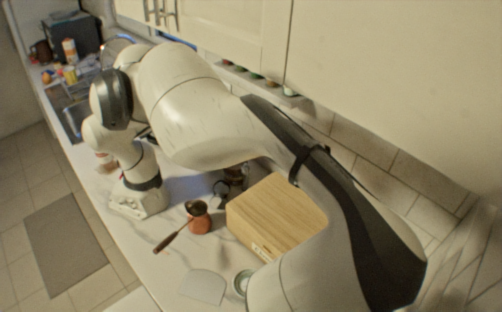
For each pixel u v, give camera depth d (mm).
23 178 2167
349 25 310
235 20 452
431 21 241
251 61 463
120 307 682
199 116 295
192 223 851
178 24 571
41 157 2382
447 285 383
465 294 287
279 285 243
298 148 253
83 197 2072
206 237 872
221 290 744
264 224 770
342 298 208
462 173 284
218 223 914
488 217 397
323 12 326
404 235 207
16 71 2360
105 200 951
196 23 524
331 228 232
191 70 328
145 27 1527
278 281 246
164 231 877
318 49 359
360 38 308
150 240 848
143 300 704
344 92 361
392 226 211
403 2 252
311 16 341
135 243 835
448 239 623
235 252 838
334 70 356
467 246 418
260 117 275
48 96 1483
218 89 321
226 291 745
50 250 1691
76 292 1511
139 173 811
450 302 318
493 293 218
